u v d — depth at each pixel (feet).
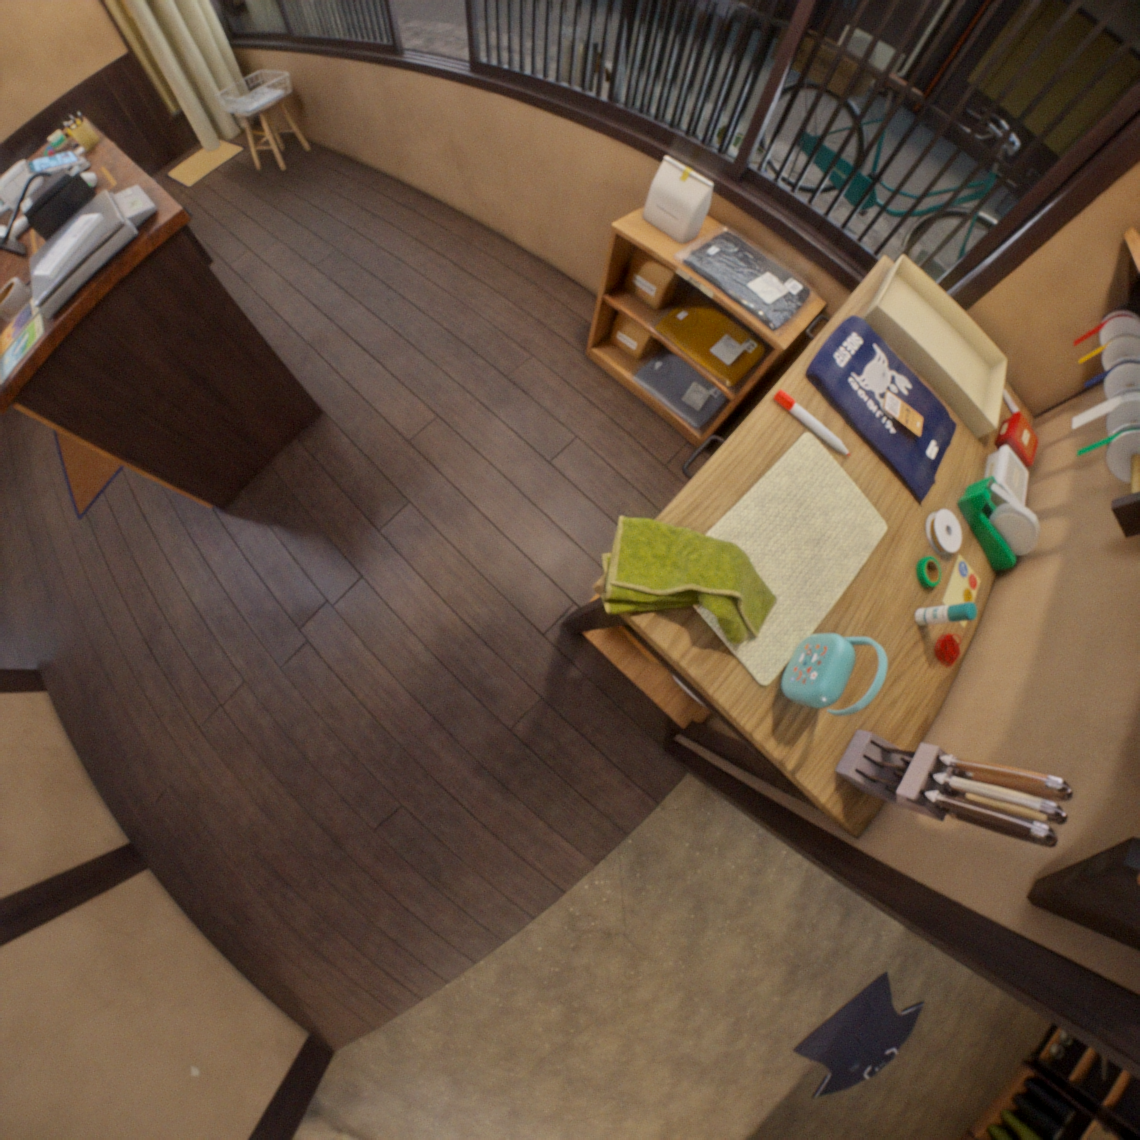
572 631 3.914
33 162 1.715
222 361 2.996
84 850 2.703
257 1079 1.993
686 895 3.577
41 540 4.102
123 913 2.542
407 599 4.160
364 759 3.808
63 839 2.555
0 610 3.828
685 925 3.493
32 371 1.595
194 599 4.063
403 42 7.563
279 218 5.386
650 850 3.691
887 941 3.329
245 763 3.718
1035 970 0.414
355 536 4.276
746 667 1.540
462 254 5.157
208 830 3.509
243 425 3.718
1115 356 0.978
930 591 1.637
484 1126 2.675
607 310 4.129
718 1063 2.973
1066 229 1.032
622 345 4.572
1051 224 1.087
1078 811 0.619
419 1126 2.620
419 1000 3.196
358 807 3.698
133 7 2.025
